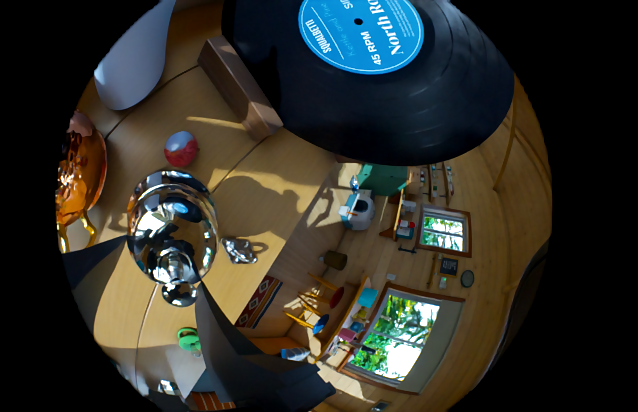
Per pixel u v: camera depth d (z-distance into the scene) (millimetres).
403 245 1730
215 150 144
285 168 230
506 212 721
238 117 152
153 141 85
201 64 89
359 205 2451
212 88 117
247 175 183
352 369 972
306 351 1224
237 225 181
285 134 218
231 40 76
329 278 1966
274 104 146
